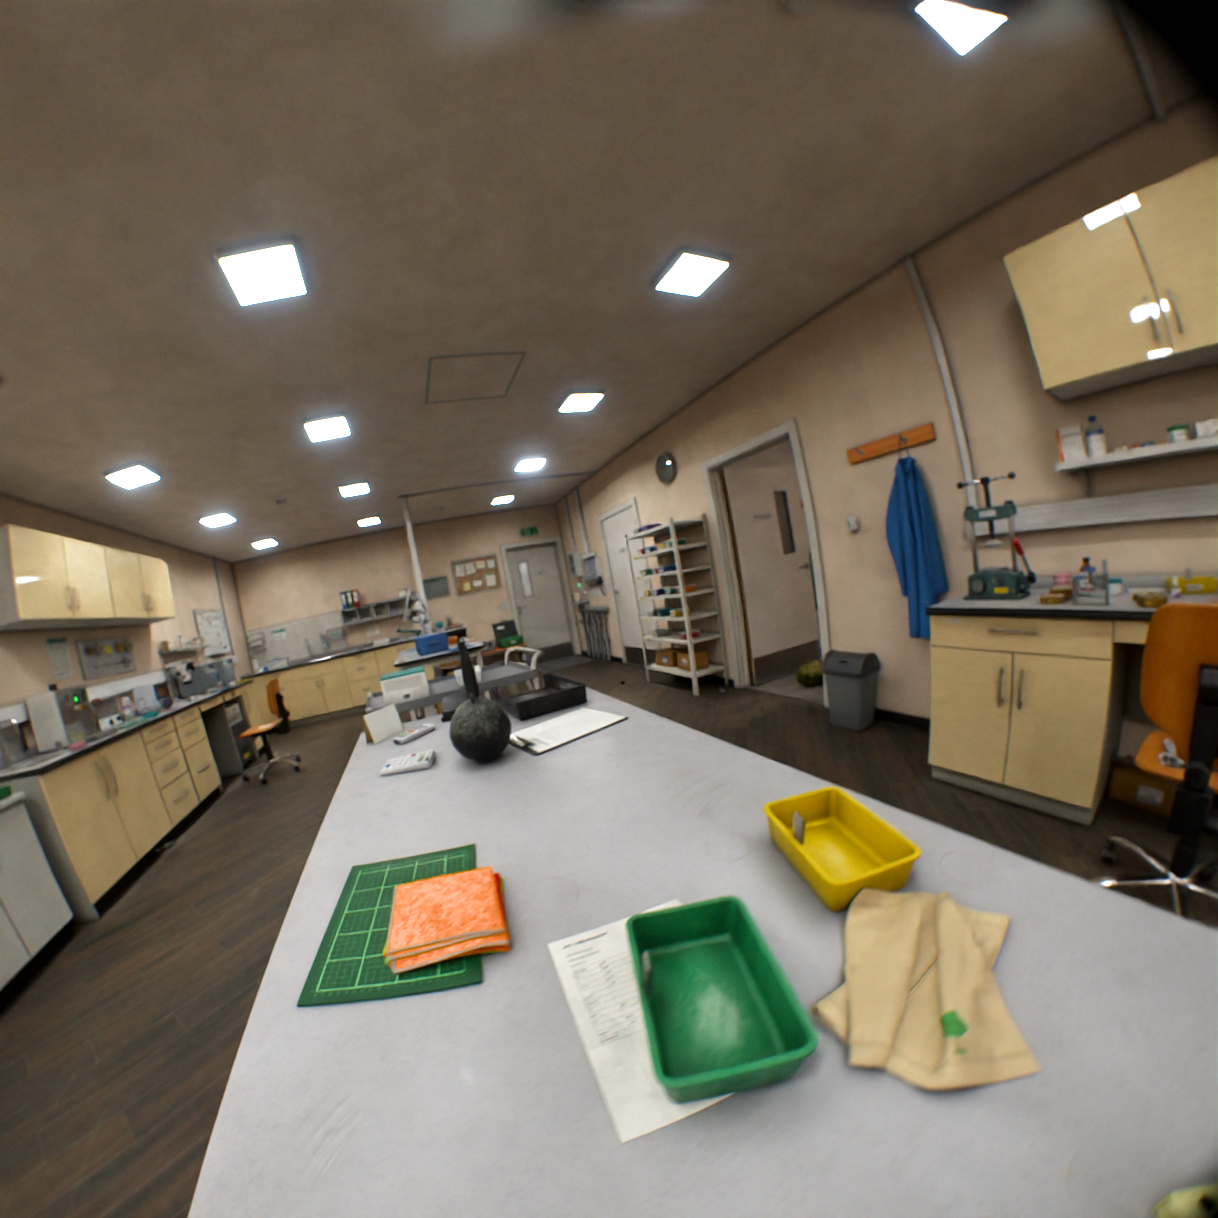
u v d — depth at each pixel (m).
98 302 0.992
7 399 1.151
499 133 0.880
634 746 0.992
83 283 0.880
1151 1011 0.106
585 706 1.416
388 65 0.593
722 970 0.347
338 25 0.452
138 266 0.941
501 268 1.563
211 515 3.703
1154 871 0.591
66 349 1.110
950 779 1.524
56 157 0.450
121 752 2.172
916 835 0.433
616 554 5.617
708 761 0.825
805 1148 0.170
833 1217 0.120
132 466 2.231
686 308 2.019
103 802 1.889
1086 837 0.871
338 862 0.691
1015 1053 0.154
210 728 3.864
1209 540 0.593
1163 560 0.781
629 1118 0.230
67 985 1.091
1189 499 0.623
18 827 1.286
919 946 0.286
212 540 4.556
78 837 1.614
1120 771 0.909
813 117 0.757
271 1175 0.189
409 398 2.645
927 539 1.765
